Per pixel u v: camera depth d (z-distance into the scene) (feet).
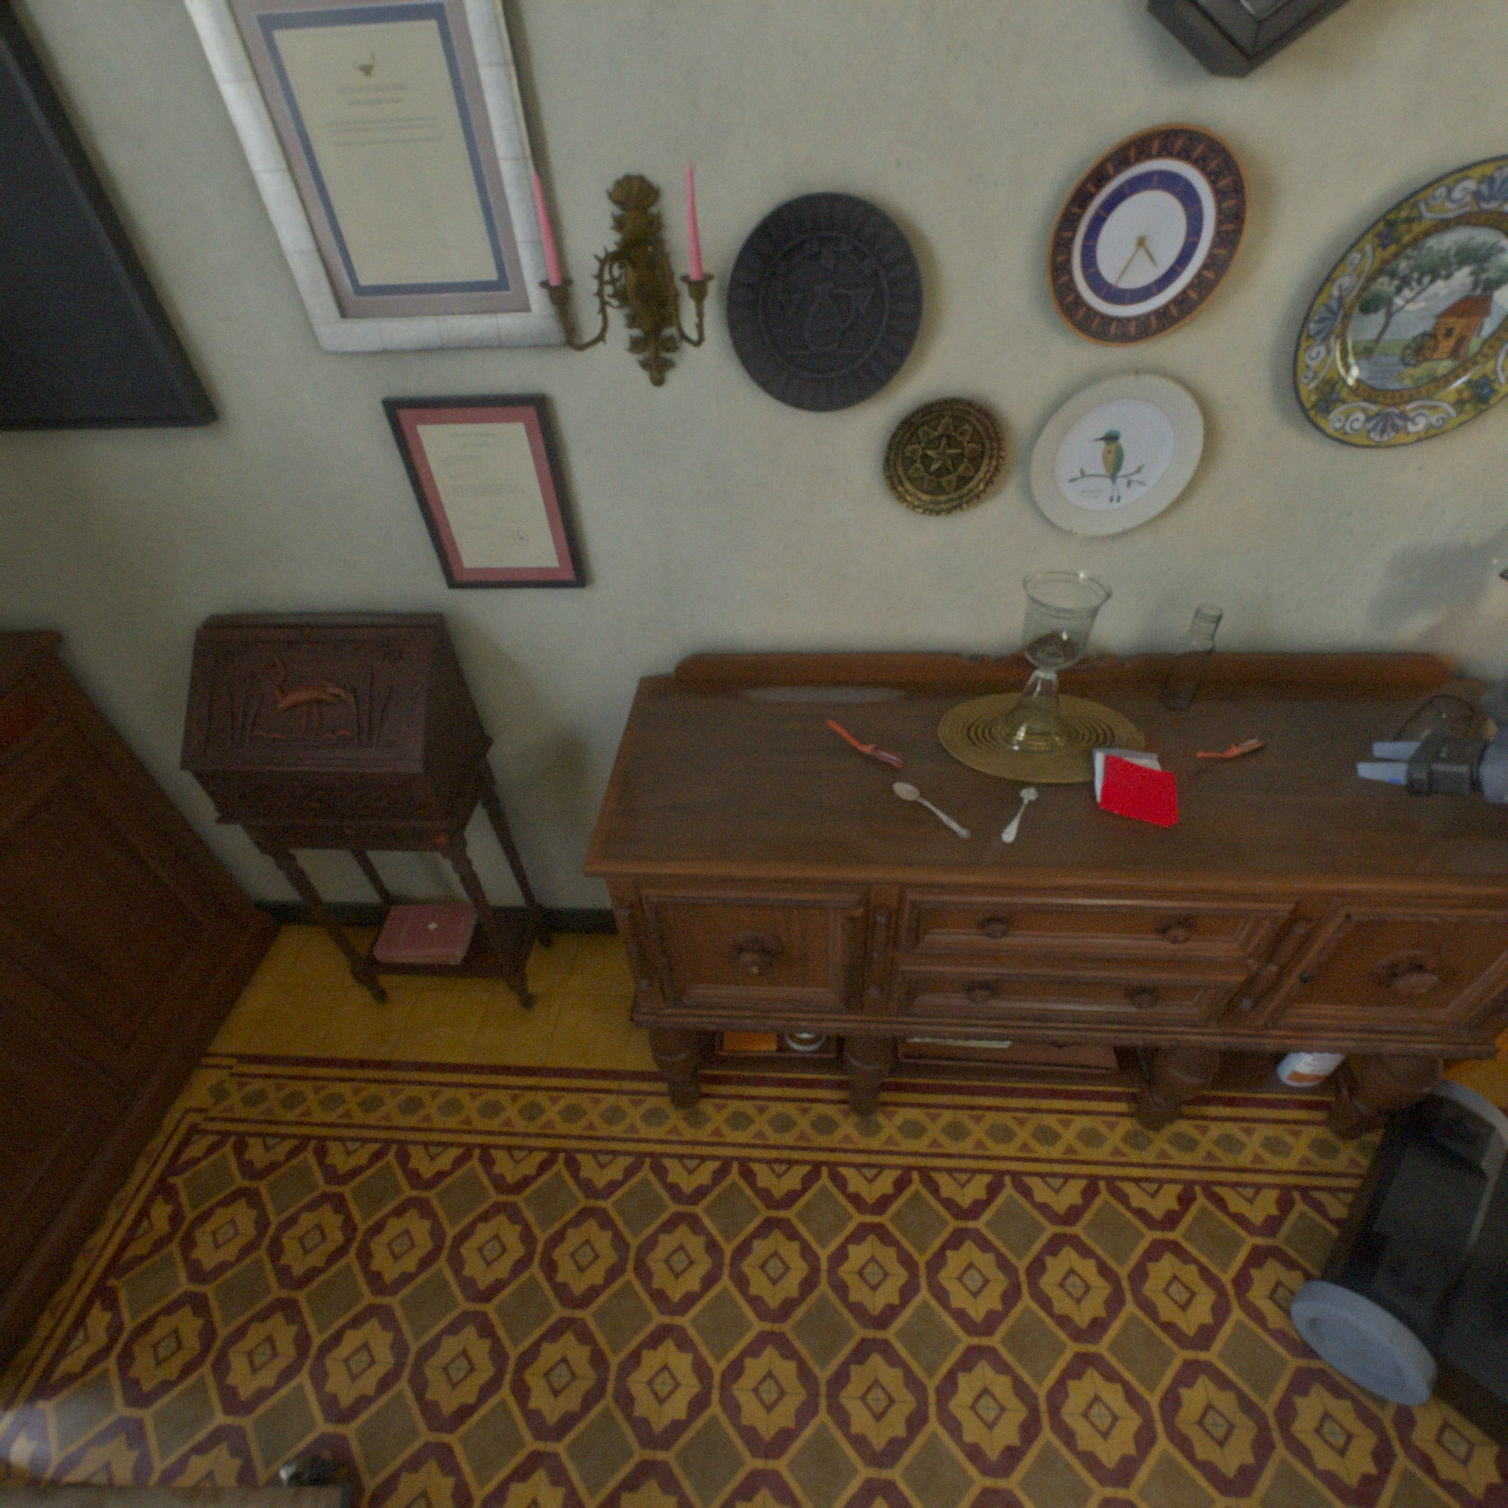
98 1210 5.535
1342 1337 4.536
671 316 3.701
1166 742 4.386
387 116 3.267
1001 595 4.618
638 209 3.419
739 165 3.321
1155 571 4.451
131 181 3.503
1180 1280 4.999
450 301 3.726
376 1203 5.555
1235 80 3.041
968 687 4.838
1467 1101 5.105
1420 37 2.928
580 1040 6.409
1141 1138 5.646
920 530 4.377
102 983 5.604
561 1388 4.735
